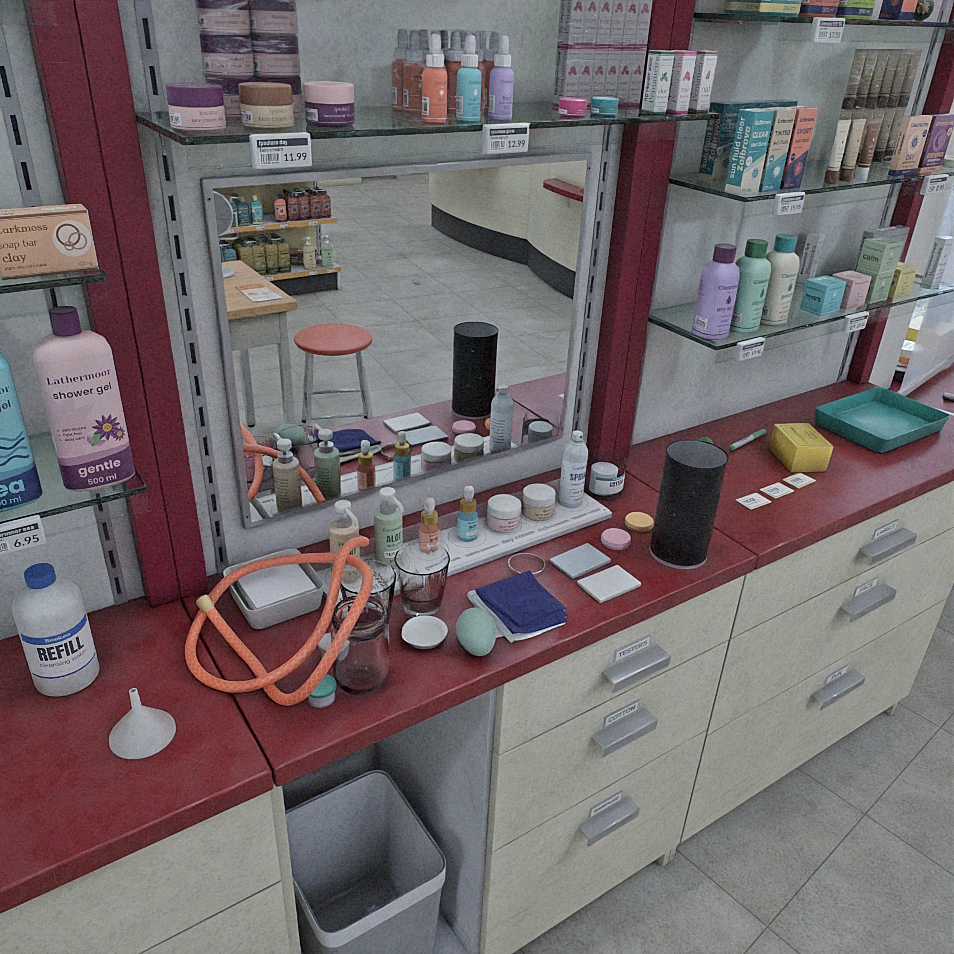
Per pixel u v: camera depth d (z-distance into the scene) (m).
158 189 1.058
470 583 1.364
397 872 1.683
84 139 0.956
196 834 1.019
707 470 1.326
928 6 1.464
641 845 1.766
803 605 1.694
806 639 1.776
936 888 1.911
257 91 0.898
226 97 0.969
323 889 1.684
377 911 1.383
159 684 1.140
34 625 1.051
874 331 2.096
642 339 1.629
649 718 1.492
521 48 1.254
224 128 0.904
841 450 1.836
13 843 0.923
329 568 1.365
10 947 0.935
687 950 1.761
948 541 1.983
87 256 0.870
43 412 1.099
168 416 1.157
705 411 1.911
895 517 1.756
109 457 0.979
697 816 1.867
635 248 1.512
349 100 0.957
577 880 1.668
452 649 1.224
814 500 1.642
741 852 1.971
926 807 2.105
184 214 1.089
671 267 1.641
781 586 1.603
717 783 1.848
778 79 1.579
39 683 1.105
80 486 0.977
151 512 1.207
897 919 1.842
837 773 2.188
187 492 1.225
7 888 0.879
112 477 0.992
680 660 1.508
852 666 1.993
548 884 1.605
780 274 1.548
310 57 1.091
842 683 1.962
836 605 1.785
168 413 1.155
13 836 0.931
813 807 2.091
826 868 1.943
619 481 1.594
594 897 1.749
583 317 1.568
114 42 0.932
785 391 2.059
